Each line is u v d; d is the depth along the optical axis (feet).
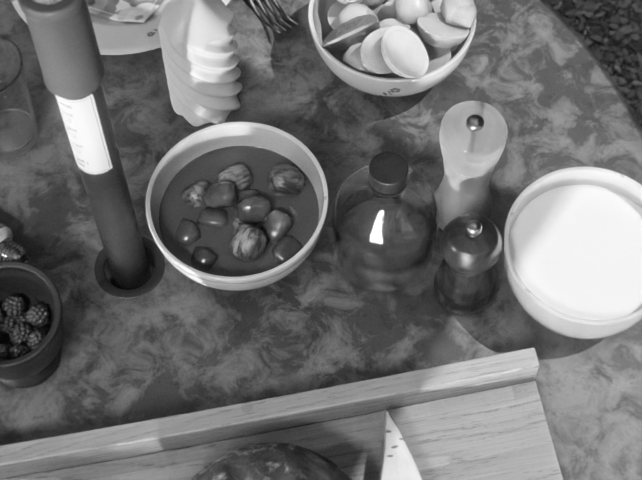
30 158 4.140
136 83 4.269
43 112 4.222
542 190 3.793
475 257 3.585
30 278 3.663
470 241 3.591
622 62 7.202
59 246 3.989
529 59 4.296
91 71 3.017
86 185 3.466
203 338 3.840
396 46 3.910
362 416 3.664
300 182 3.855
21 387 3.757
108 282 3.926
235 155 3.937
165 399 3.751
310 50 4.321
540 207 3.788
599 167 4.097
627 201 3.794
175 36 3.831
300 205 3.853
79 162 3.361
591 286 3.666
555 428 3.693
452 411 3.667
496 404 3.675
